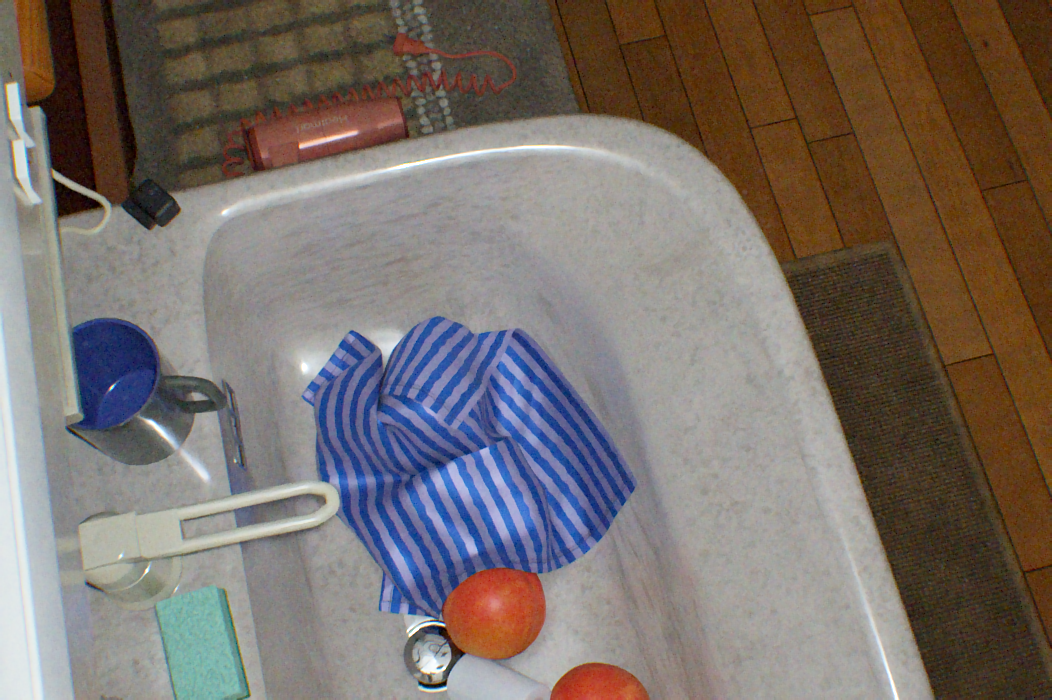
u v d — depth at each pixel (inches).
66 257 36.84
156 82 54.42
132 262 36.76
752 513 35.49
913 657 32.57
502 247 40.88
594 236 39.15
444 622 38.62
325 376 42.49
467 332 41.67
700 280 37.30
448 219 39.94
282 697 34.29
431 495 39.70
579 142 37.98
